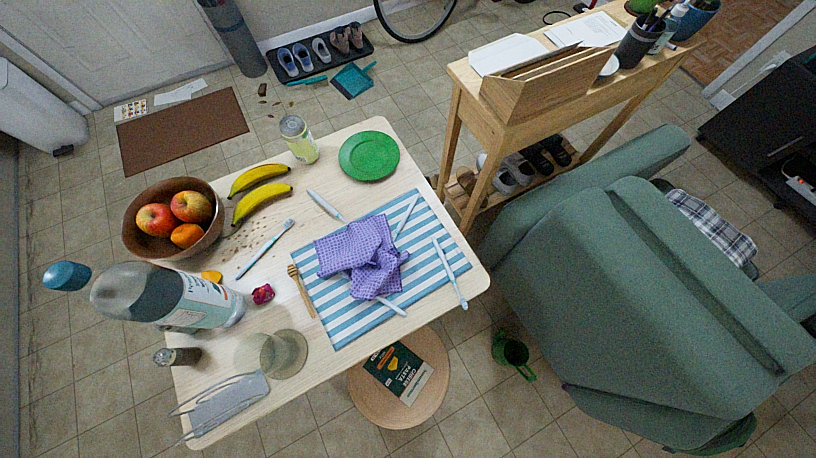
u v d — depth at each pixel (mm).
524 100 654
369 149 754
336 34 1835
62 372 1226
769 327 508
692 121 1756
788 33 1439
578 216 639
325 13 1970
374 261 624
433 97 1838
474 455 1110
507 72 682
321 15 1969
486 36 2068
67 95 1681
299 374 553
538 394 1190
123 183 1592
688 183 1585
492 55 812
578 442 1125
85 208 1532
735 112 1466
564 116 819
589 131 1728
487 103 742
